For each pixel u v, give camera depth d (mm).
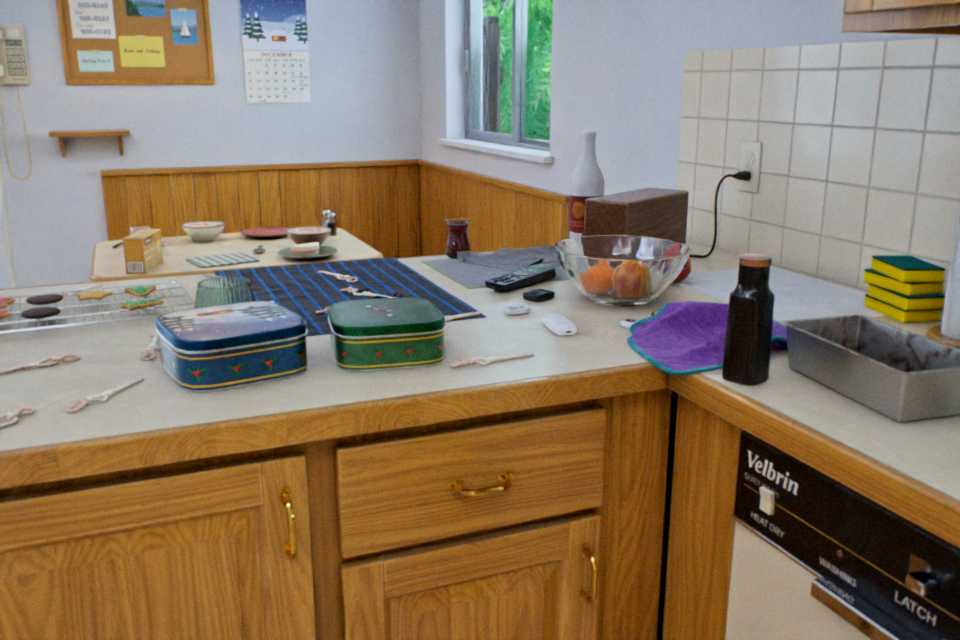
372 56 3955
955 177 1502
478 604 1268
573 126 2752
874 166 1660
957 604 861
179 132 3725
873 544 955
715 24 2063
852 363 1094
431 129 3991
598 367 1240
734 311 1158
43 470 967
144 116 3658
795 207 1867
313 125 3930
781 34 1865
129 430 1016
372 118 4024
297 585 1148
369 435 1157
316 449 1133
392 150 4096
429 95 3970
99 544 1043
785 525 1086
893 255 1549
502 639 1301
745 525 1158
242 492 1087
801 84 1815
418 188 4171
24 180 3547
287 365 1190
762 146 1943
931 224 1556
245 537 1110
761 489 1107
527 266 1904
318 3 3811
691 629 1351
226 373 1145
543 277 1763
